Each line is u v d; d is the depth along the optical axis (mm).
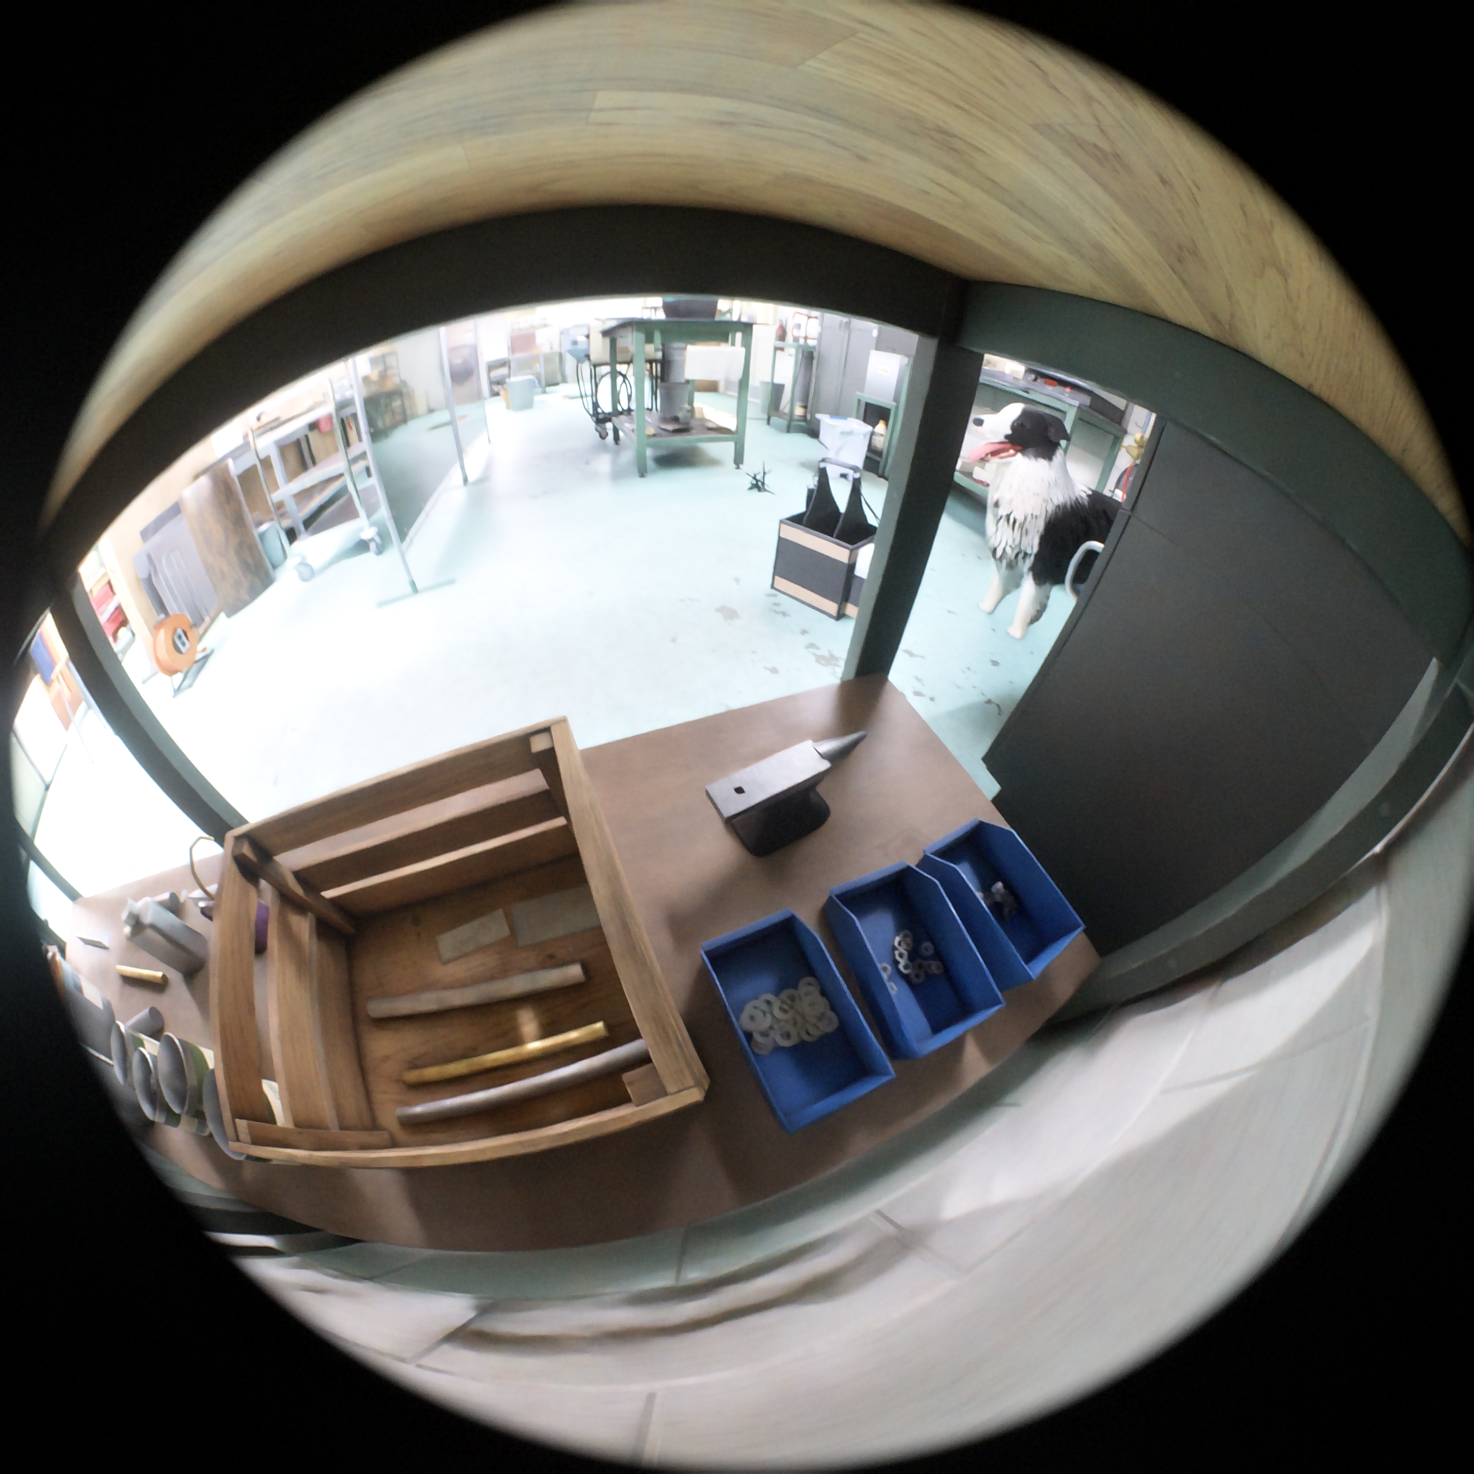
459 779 328
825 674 1088
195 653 901
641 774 580
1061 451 861
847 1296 126
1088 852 602
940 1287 104
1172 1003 271
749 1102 327
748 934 410
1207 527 312
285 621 1166
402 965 353
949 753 645
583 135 69
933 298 313
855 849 527
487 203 117
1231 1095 94
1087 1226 89
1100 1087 241
